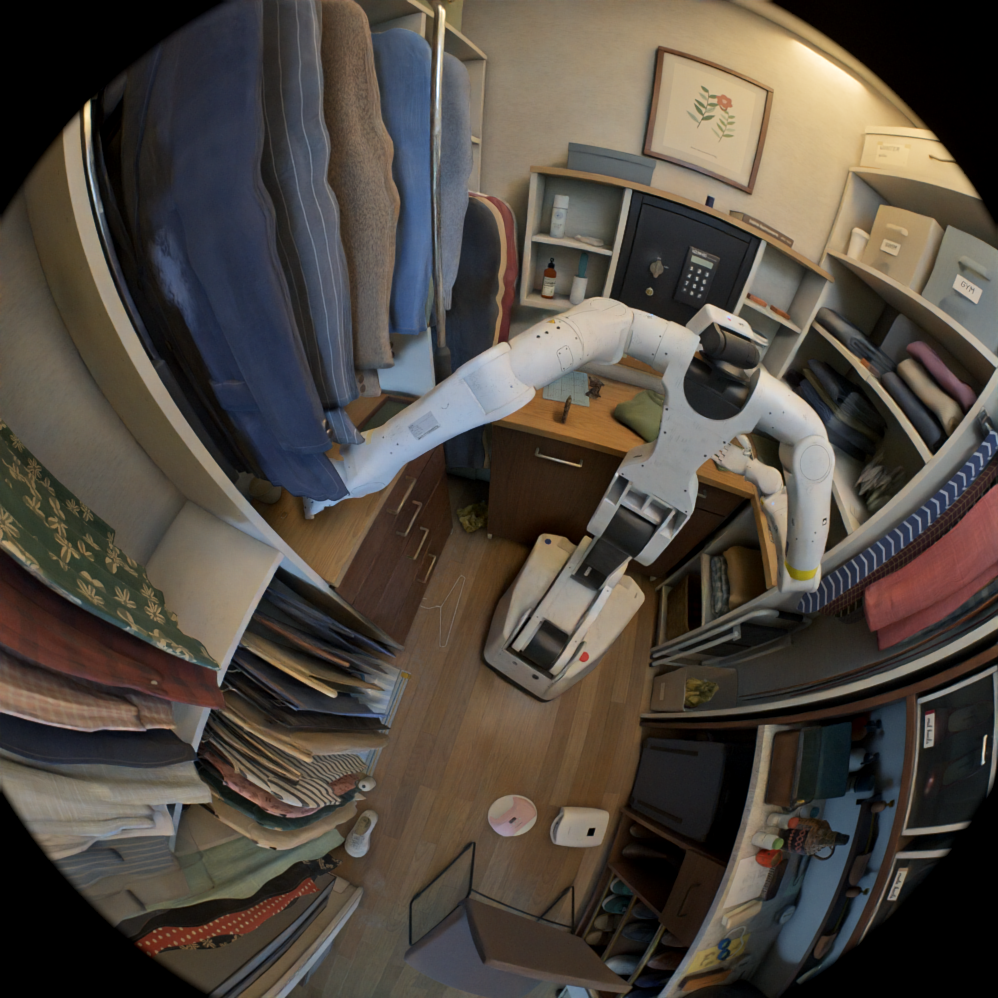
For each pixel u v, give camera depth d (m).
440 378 0.534
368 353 0.421
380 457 0.502
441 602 1.563
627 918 0.393
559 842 0.822
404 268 0.432
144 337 0.198
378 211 0.252
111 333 0.132
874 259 0.262
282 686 0.571
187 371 0.295
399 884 0.685
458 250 0.509
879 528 0.378
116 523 0.357
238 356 0.245
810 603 0.564
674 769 0.825
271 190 0.160
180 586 0.428
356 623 1.062
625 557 0.884
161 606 0.247
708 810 0.537
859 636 0.512
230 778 0.365
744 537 1.064
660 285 0.755
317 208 0.193
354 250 0.287
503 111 0.487
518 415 1.050
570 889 0.695
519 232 0.859
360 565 0.794
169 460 0.361
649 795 0.864
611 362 0.536
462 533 1.804
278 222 0.192
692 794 0.652
